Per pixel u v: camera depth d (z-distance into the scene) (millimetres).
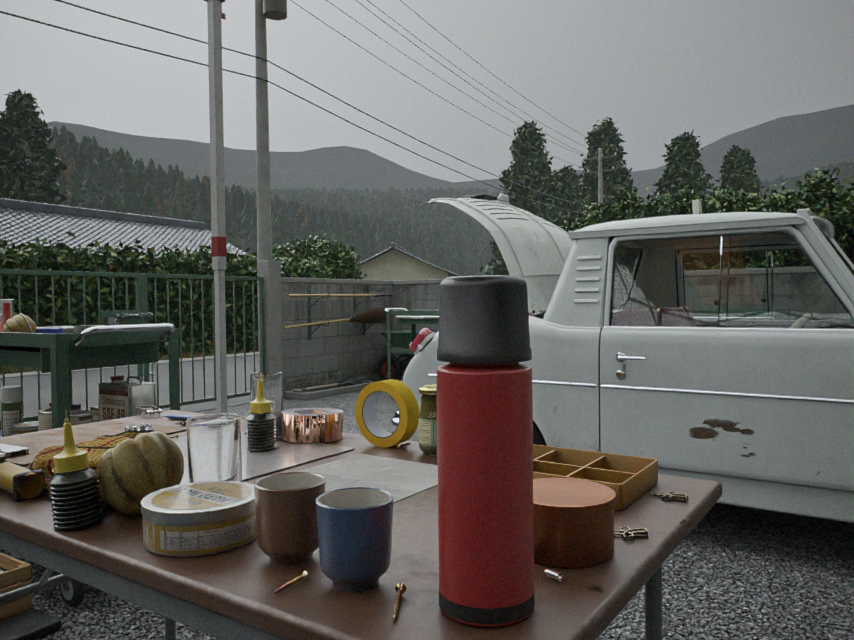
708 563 2430
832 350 2274
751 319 3547
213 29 2021
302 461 1042
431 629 510
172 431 1294
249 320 14533
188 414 1516
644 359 2582
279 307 6705
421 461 1046
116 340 2218
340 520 564
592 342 2744
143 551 678
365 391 1166
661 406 2591
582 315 2812
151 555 667
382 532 577
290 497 623
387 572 619
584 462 963
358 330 7739
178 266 13225
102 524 763
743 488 2459
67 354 2083
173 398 2390
